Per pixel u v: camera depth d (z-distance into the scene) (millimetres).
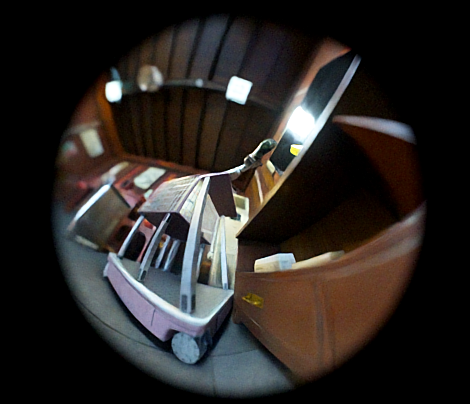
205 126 1759
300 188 264
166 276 403
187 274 192
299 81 578
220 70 747
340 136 115
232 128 1818
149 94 754
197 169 2667
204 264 1158
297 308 90
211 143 2120
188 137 1941
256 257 553
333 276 69
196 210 369
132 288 118
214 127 1792
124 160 1622
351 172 172
